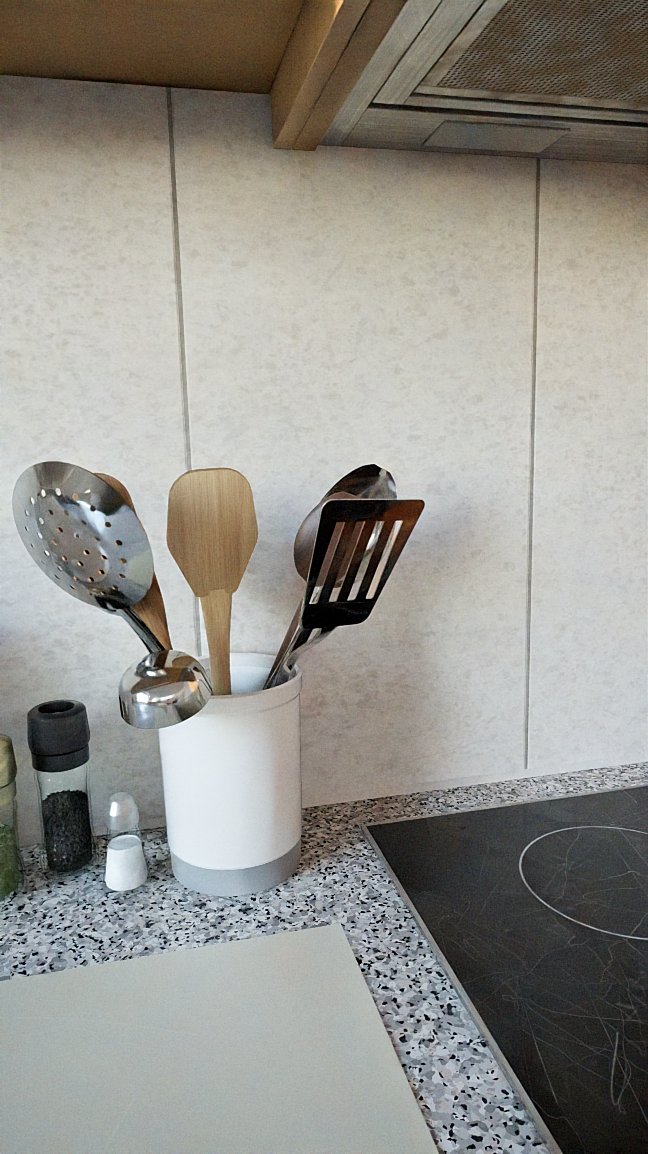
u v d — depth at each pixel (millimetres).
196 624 646
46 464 461
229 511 525
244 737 535
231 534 532
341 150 611
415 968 478
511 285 660
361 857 605
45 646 620
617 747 762
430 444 667
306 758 688
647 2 421
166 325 602
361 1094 386
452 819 651
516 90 525
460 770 726
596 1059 399
